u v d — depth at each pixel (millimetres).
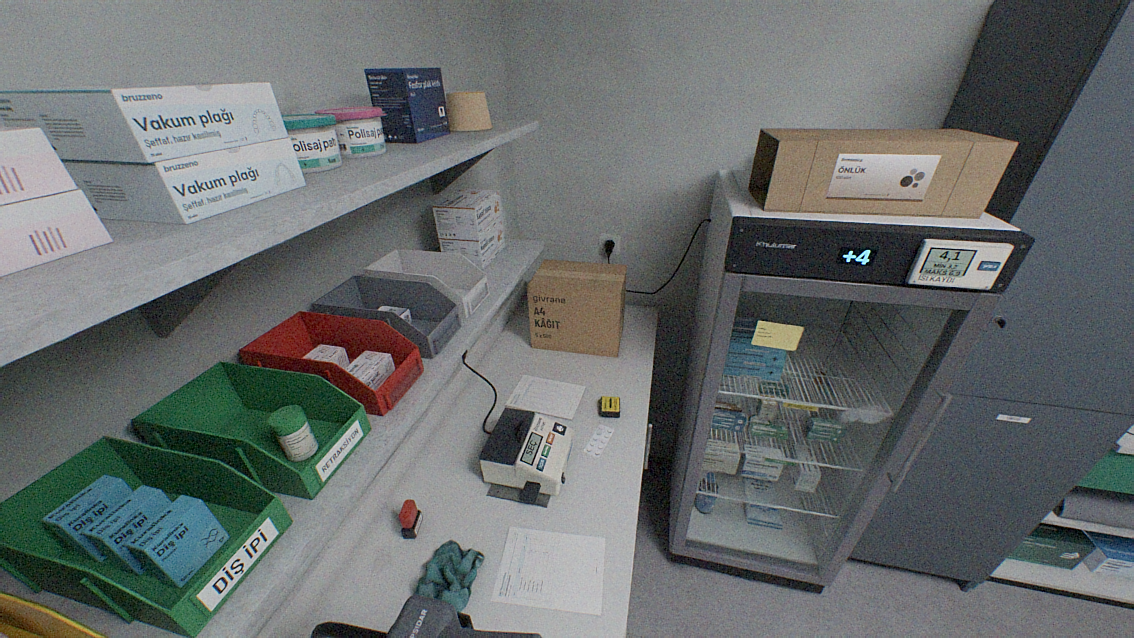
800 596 1601
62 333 230
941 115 1215
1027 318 1038
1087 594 1499
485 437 1137
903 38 1149
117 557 375
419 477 1029
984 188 898
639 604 1586
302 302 706
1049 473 1242
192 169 347
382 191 475
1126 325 996
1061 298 998
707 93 1319
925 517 1436
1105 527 1364
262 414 572
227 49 549
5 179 259
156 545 357
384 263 839
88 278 259
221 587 365
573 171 1539
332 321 646
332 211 407
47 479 394
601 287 1349
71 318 233
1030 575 1542
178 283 283
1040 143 884
